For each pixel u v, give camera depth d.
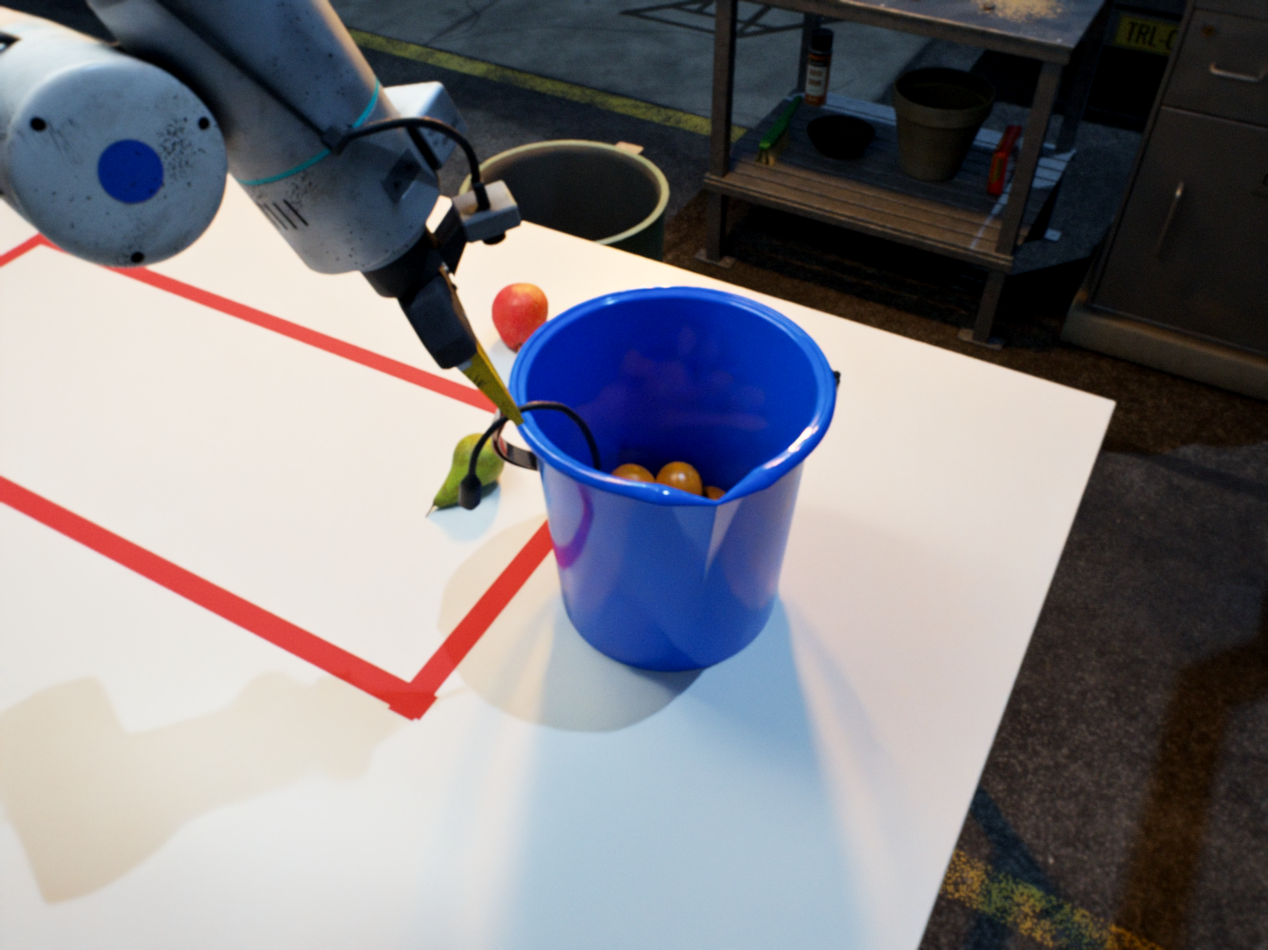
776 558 0.958
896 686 0.993
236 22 0.515
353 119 0.573
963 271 2.900
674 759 0.941
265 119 0.548
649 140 3.431
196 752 0.948
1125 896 1.679
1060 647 2.017
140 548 1.118
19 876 0.868
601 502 0.847
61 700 0.987
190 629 1.044
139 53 0.526
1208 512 2.263
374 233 0.609
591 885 0.860
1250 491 2.306
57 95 0.483
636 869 0.870
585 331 0.978
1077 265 2.918
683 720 0.969
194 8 0.504
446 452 1.220
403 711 0.976
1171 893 1.682
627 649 0.990
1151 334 2.542
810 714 0.973
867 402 1.278
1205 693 1.944
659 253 1.840
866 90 3.672
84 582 1.086
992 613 1.053
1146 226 2.417
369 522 1.144
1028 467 1.199
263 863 0.875
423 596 1.072
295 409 1.274
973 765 0.935
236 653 1.023
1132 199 2.395
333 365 1.333
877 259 2.943
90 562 1.105
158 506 1.162
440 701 0.984
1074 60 3.839
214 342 1.367
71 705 0.983
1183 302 2.483
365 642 1.032
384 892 0.857
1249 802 1.791
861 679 0.999
